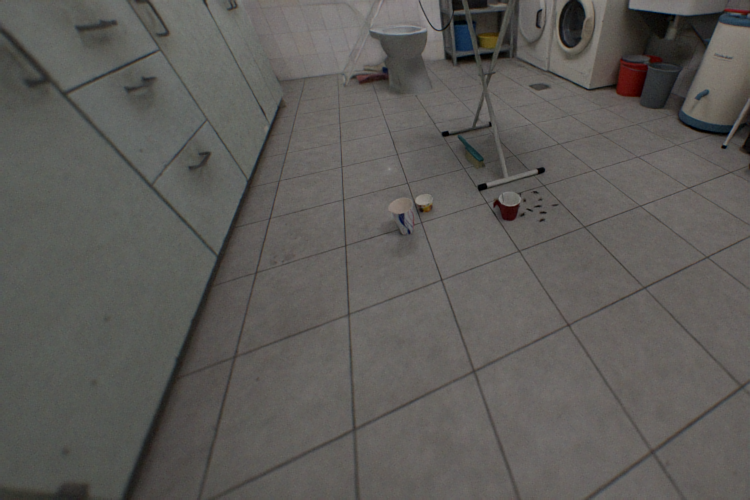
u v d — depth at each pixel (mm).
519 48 3093
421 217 1207
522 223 1164
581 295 906
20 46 515
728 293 899
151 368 621
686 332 808
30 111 533
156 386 621
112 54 747
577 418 662
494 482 583
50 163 541
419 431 650
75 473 457
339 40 2770
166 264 732
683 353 765
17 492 399
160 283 700
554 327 828
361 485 584
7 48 525
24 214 483
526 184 1370
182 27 1096
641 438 631
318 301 912
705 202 1237
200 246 868
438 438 640
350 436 646
